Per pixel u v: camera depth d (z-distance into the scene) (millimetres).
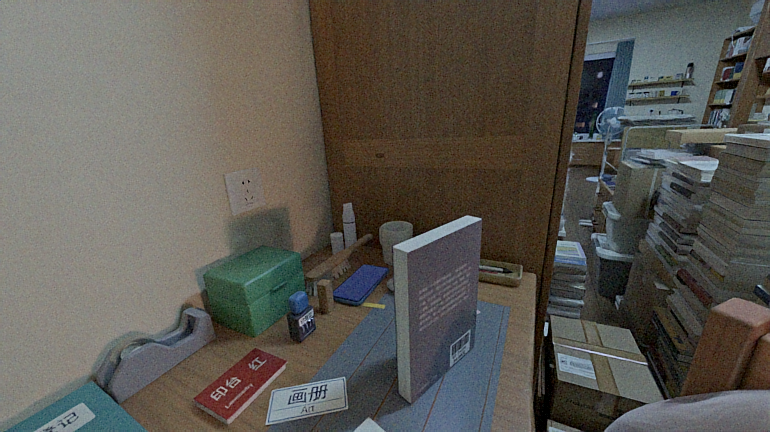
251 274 514
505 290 612
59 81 374
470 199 702
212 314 595
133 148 451
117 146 433
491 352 450
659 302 1220
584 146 5741
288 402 386
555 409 911
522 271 696
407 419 357
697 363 328
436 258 344
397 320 353
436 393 388
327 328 529
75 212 400
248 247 656
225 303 520
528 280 644
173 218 511
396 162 758
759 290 797
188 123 517
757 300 815
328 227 910
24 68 348
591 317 1665
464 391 389
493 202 680
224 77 567
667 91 5321
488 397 379
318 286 556
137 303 476
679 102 5294
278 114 693
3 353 356
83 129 399
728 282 865
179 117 504
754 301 851
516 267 670
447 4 603
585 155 5777
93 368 434
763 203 783
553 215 641
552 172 606
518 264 695
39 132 364
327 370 435
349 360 451
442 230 363
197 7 511
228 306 518
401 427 348
